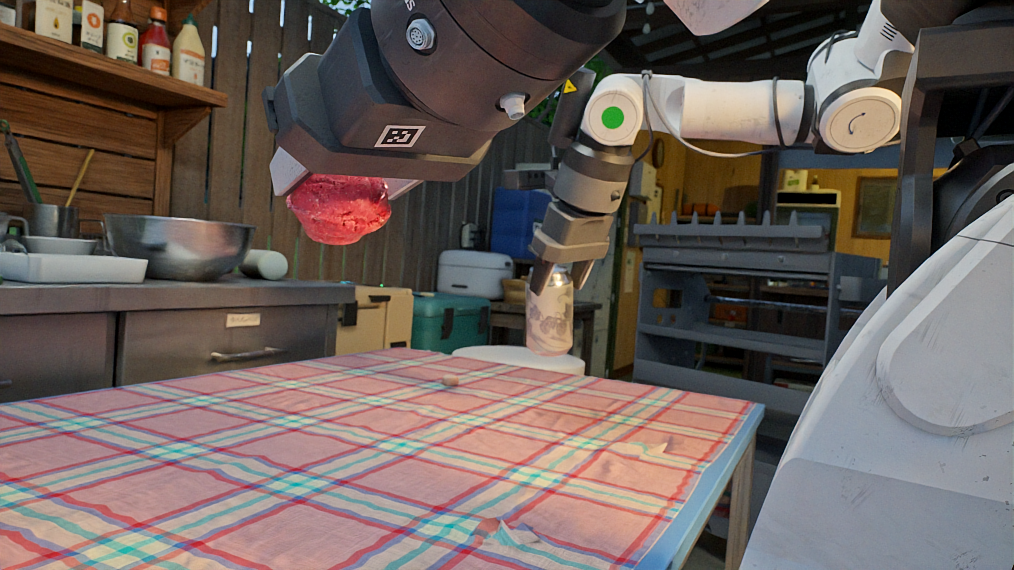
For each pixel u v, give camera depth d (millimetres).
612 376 5238
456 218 3306
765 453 2235
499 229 3385
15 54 1385
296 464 691
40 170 1558
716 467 798
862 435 319
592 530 576
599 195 819
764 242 1985
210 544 497
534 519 590
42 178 1563
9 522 514
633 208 5584
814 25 6292
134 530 513
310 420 867
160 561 467
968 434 297
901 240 342
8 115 1493
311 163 327
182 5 1778
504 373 1339
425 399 1044
